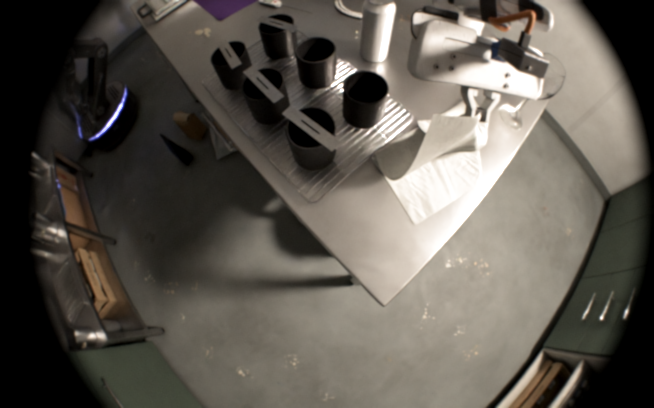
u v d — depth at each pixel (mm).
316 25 650
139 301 1274
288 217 1427
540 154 1553
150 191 1466
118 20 1586
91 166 1525
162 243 1378
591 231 1398
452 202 512
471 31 254
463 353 1223
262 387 1174
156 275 1324
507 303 1292
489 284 1326
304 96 577
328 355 1234
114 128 1422
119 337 840
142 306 1267
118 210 1429
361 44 570
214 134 1314
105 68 1146
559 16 952
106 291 1078
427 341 1250
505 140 554
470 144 408
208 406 1118
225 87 557
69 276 792
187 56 630
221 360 1208
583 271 1321
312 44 519
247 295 1313
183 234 1395
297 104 550
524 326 1247
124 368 770
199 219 1420
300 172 507
